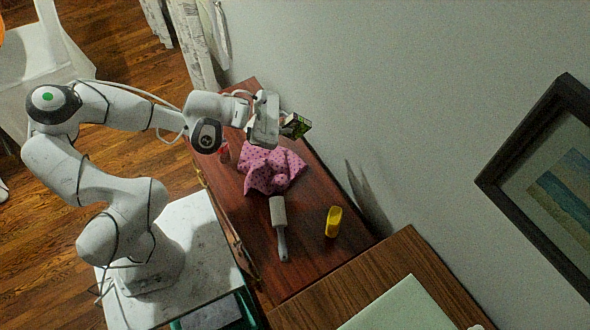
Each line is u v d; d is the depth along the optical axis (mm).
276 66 1572
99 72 2989
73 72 2445
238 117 1104
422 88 847
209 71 2191
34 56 2398
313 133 1560
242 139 1561
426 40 768
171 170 2567
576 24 514
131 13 3314
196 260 1297
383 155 1139
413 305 1017
